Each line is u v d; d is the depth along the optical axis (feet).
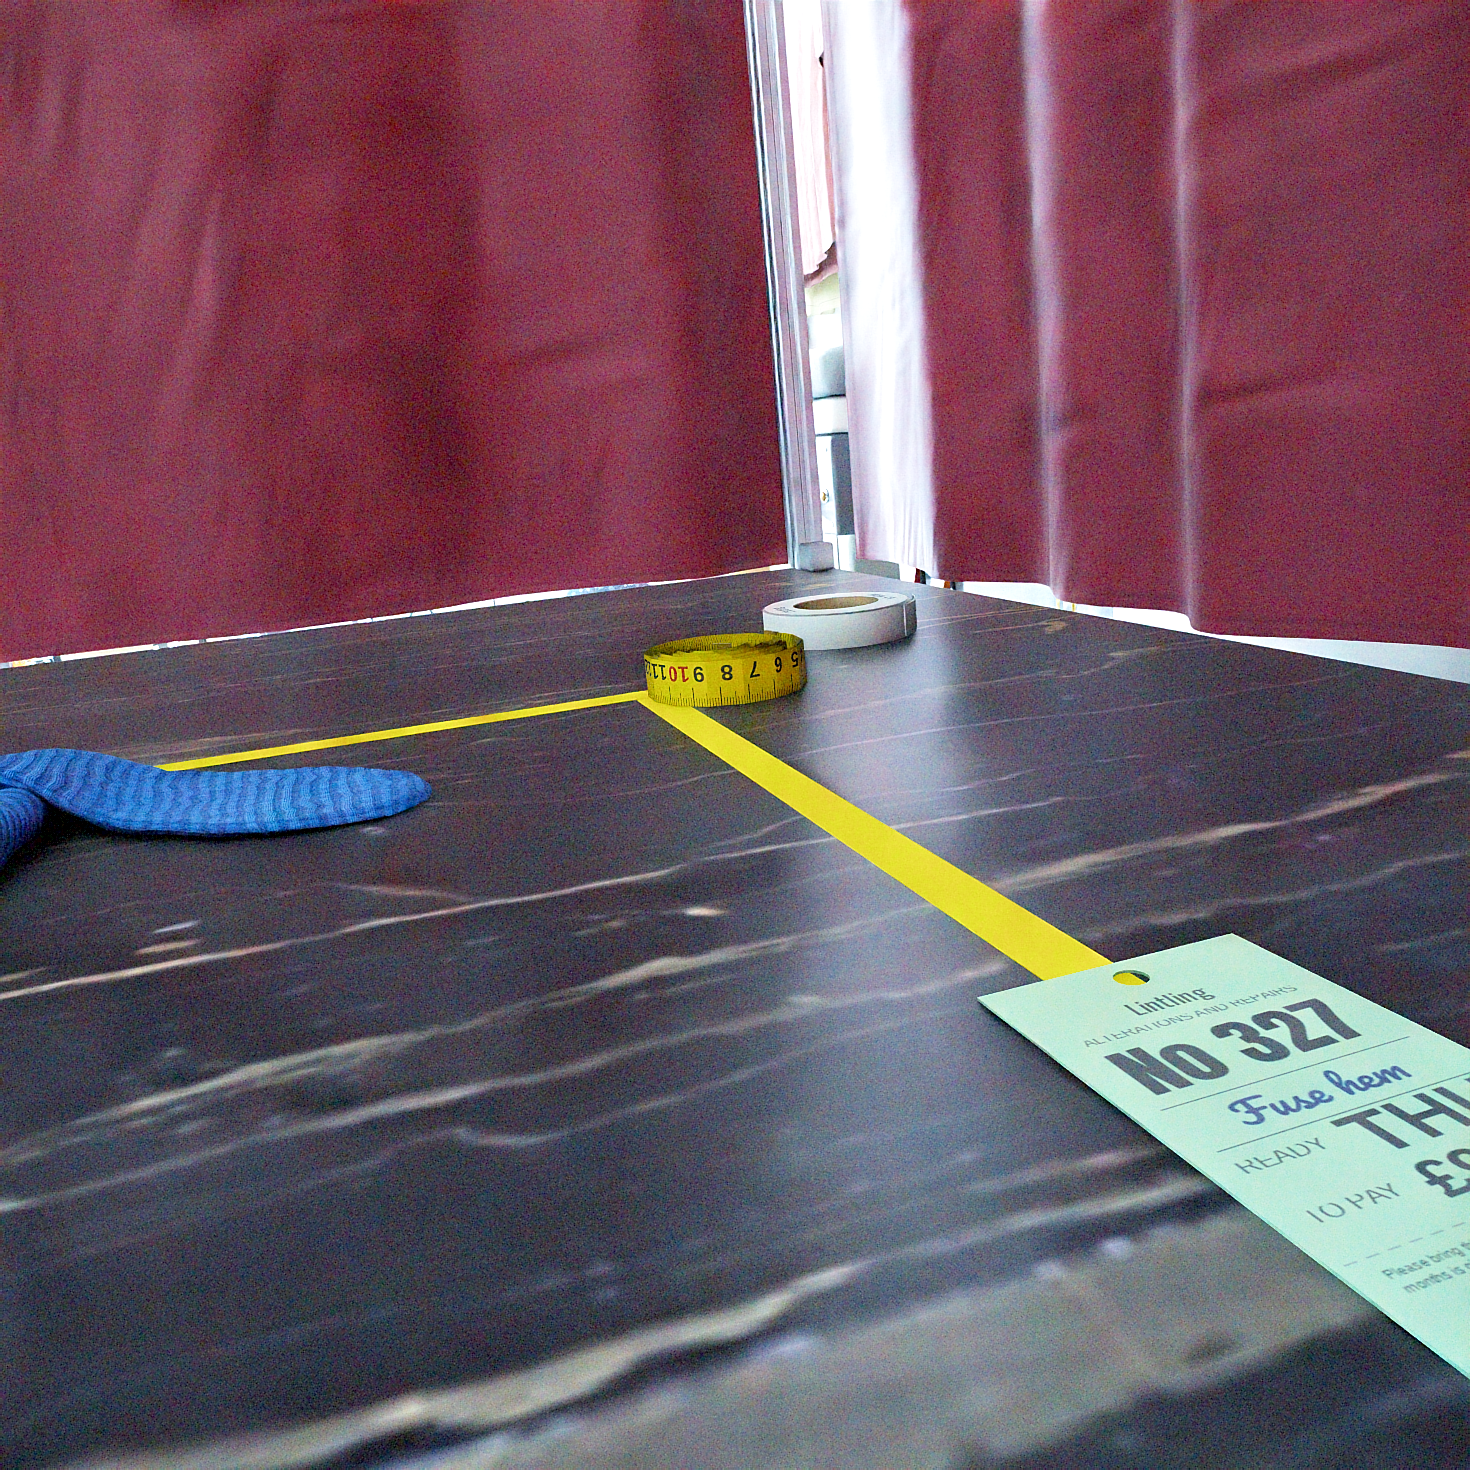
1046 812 0.965
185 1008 0.751
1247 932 0.719
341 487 2.551
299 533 2.531
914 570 3.747
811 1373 0.415
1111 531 1.860
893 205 2.420
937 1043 0.625
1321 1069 0.563
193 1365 0.445
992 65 2.062
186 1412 0.423
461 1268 0.485
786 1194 0.513
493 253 2.633
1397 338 1.381
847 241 2.703
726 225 2.724
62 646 2.490
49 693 2.019
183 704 1.800
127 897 0.967
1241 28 1.425
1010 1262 0.459
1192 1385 0.394
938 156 2.174
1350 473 1.449
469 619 2.456
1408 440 1.394
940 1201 0.499
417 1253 0.497
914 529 2.586
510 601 17.270
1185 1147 0.514
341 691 1.785
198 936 0.869
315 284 2.467
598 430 2.733
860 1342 0.426
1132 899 0.782
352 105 2.443
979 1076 0.590
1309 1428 0.374
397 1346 0.445
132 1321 0.472
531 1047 0.661
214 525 2.489
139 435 2.442
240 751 1.452
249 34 2.346
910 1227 0.485
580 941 0.797
